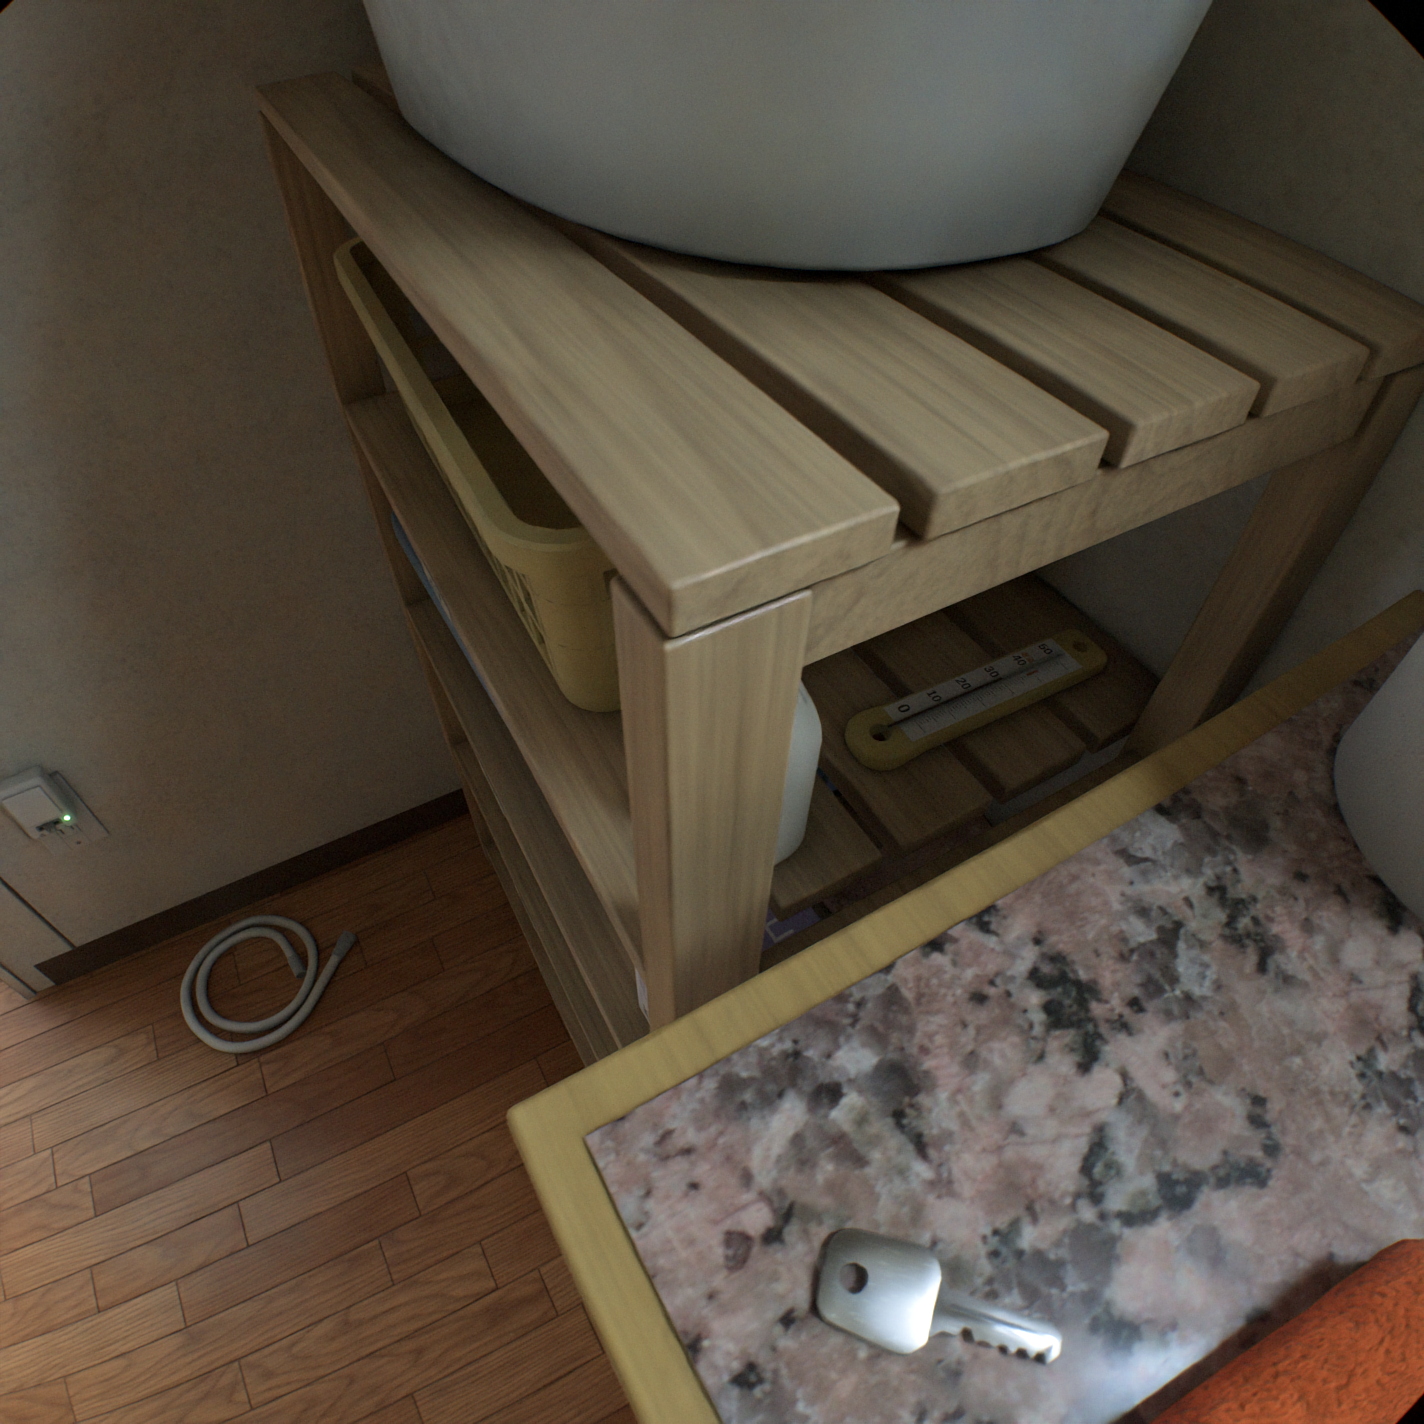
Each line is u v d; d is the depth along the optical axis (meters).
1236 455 0.258
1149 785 0.259
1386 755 0.231
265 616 0.897
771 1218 0.180
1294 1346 0.143
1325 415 0.273
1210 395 0.222
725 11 0.198
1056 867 0.238
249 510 0.810
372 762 1.119
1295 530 0.336
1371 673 0.290
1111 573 0.489
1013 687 0.457
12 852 0.917
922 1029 0.208
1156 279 0.278
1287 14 0.280
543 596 0.383
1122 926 0.226
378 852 1.238
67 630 0.789
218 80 0.564
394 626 0.992
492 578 0.534
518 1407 0.798
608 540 0.190
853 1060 0.203
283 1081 1.017
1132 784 0.260
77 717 0.855
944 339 0.239
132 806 0.967
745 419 0.208
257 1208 0.917
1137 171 0.376
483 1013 1.080
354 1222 0.913
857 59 0.200
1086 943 0.223
